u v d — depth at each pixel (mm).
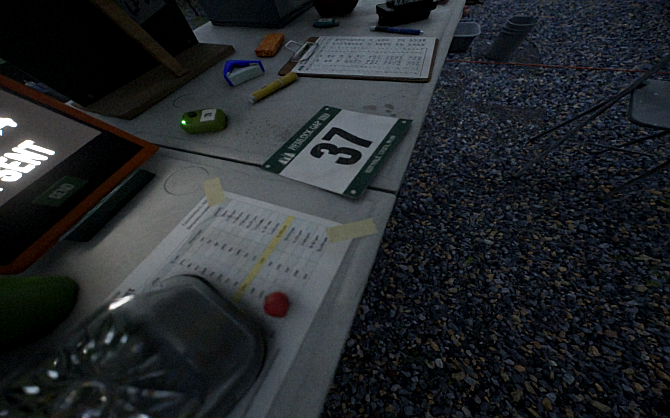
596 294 743
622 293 736
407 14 436
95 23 306
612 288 745
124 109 333
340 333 160
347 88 338
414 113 291
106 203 225
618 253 807
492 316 729
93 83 339
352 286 177
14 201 188
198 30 533
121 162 245
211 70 409
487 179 1030
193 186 251
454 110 1340
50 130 200
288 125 299
